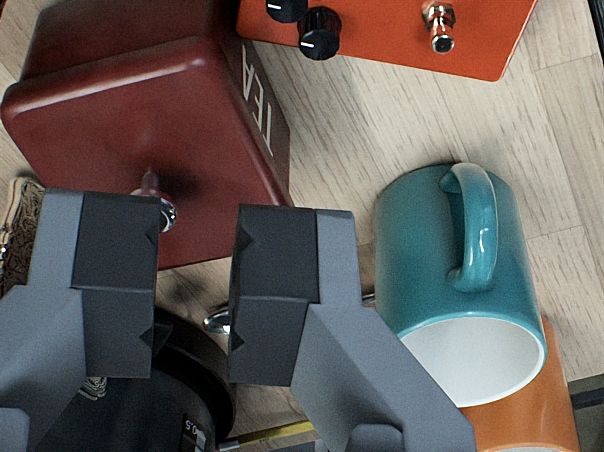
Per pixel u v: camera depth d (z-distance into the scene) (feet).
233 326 0.415
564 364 2.194
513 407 1.848
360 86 1.514
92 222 0.384
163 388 1.847
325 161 1.632
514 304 1.512
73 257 0.371
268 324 0.397
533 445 1.808
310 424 2.160
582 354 2.170
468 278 1.456
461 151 1.648
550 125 1.622
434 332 1.740
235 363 0.414
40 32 1.279
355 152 1.623
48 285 0.359
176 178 1.317
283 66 1.465
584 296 2.003
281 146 1.476
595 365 2.211
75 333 0.375
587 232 1.847
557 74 1.537
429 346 1.719
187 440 1.859
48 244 0.371
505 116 1.596
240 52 1.332
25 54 1.381
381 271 1.602
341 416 0.399
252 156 1.304
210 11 1.245
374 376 0.371
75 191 0.393
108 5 1.283
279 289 0.389
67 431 1.704
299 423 2.159
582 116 1.613
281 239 0.405
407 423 0.360
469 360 1.713
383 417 0.371
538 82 1.546
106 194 0.398
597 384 6.908
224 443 2.132
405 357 0.382
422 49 1.333
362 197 1.709
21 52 1.377
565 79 1.547
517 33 1.328
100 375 0.408
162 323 1.719
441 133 1.611
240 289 0.384
